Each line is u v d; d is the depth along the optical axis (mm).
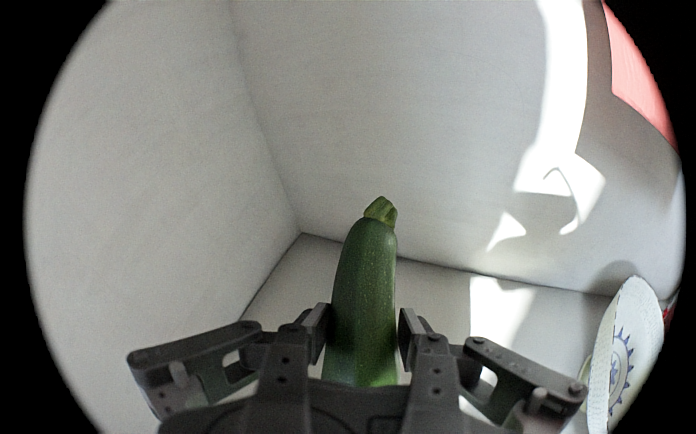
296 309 228
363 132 171
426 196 190
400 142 164
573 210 118
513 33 65
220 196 183
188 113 126
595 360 54
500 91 100
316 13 103
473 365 58
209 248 180
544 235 152
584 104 63
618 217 83
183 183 141
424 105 134
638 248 67
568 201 118
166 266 133
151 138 101
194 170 149
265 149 226
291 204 290
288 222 297
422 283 233
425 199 193
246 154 202
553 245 152
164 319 127
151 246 118
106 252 74
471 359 59
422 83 122
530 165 122
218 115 156
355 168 202
